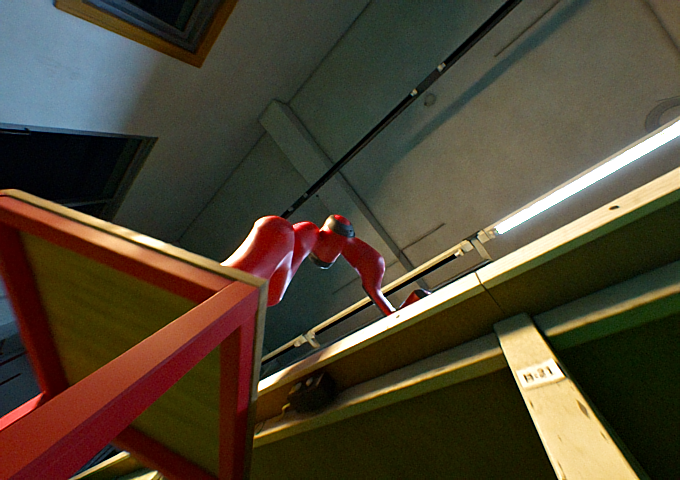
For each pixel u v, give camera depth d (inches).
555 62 83.74
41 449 3.86
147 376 5.26
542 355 8.91
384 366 14.68
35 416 4.23
